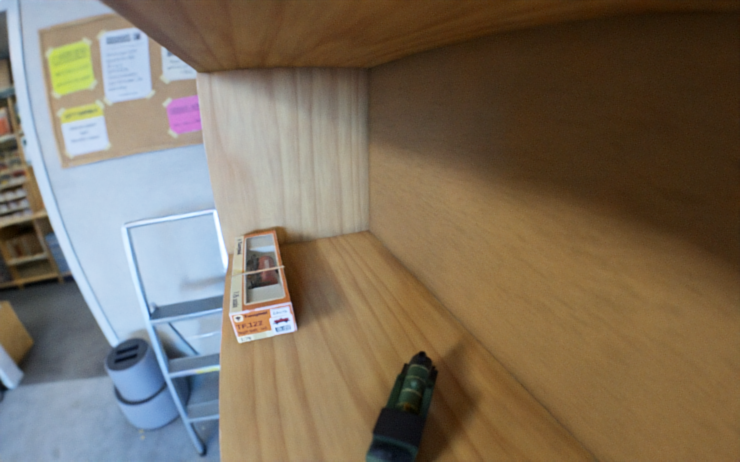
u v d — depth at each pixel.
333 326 0.334
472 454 0.187
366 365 0.280
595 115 0.151
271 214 0.502
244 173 0.455
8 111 1.472
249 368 0.269
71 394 1.112
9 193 1.621
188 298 1.358
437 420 0.220
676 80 0.098
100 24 0.732
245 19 0.170
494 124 0.238
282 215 0.512
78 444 0.872
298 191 0.506
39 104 0.732
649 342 0.132
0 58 1.309
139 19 0.127
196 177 1.164
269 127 0.442
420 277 0.420
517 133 0.217
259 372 0.265
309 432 0.209
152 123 0.988
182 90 0.991
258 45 0.254
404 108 0.381
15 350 1.167
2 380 0.956
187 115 1.039
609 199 0.153
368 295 0.392
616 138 0.141
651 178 0.125
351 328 0.332
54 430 0.883
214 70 0.363
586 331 0.179
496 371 0.265
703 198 0.098
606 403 0.160
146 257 1.189
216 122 0.405
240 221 0.484
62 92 0.760
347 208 0.559
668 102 0.106
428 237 0.382
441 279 0.367
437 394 0.245
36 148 0.778
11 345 1.142
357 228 0.586
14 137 1.642
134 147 0.989
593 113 0.152
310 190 0.515
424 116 0.340
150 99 0.947
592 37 0.136
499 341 0.275
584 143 0.163
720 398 0.086
